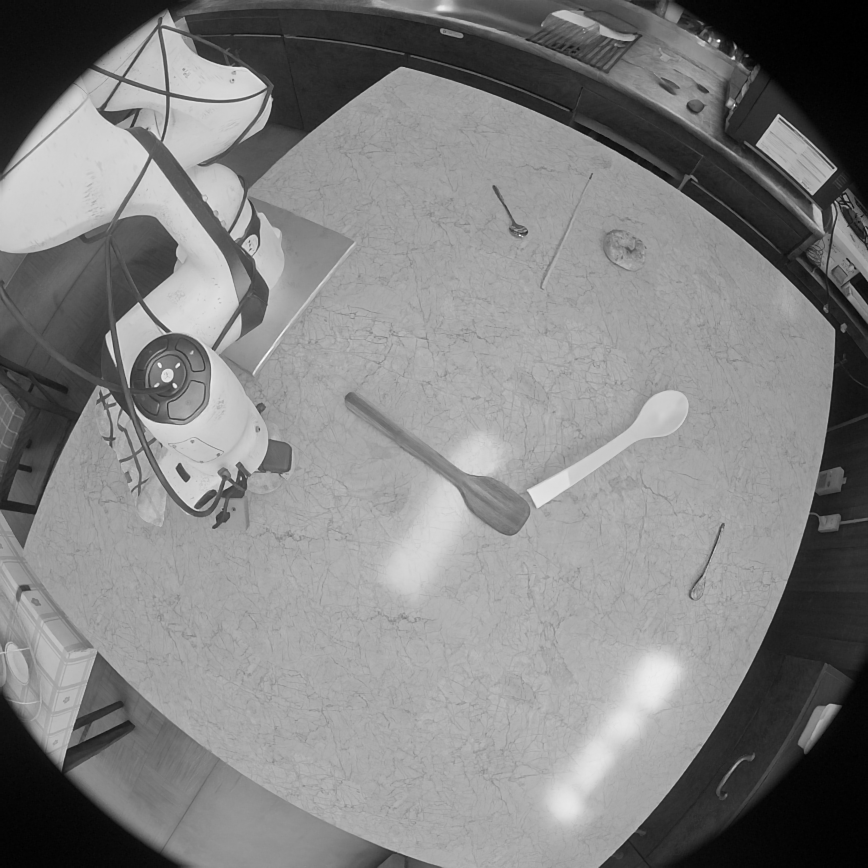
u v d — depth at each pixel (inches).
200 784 44.41
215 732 21.42
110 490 24.57
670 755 21.31
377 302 27.55
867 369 36.26
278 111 61.81
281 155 67.06
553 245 28.88
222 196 18.68
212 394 11.91
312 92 54.20
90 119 5.97
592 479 25.47
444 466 24.68
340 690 22.55
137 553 23.78
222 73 12.35
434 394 26.34
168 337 11.55
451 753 21.75
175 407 11.29
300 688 22.48
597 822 20.15
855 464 41.25
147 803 42.05
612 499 25.23
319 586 23.87
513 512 24.62
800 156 24.73
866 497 36.31
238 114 14.04
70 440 25.18
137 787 42.75
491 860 19.48
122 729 42.79
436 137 31.12
